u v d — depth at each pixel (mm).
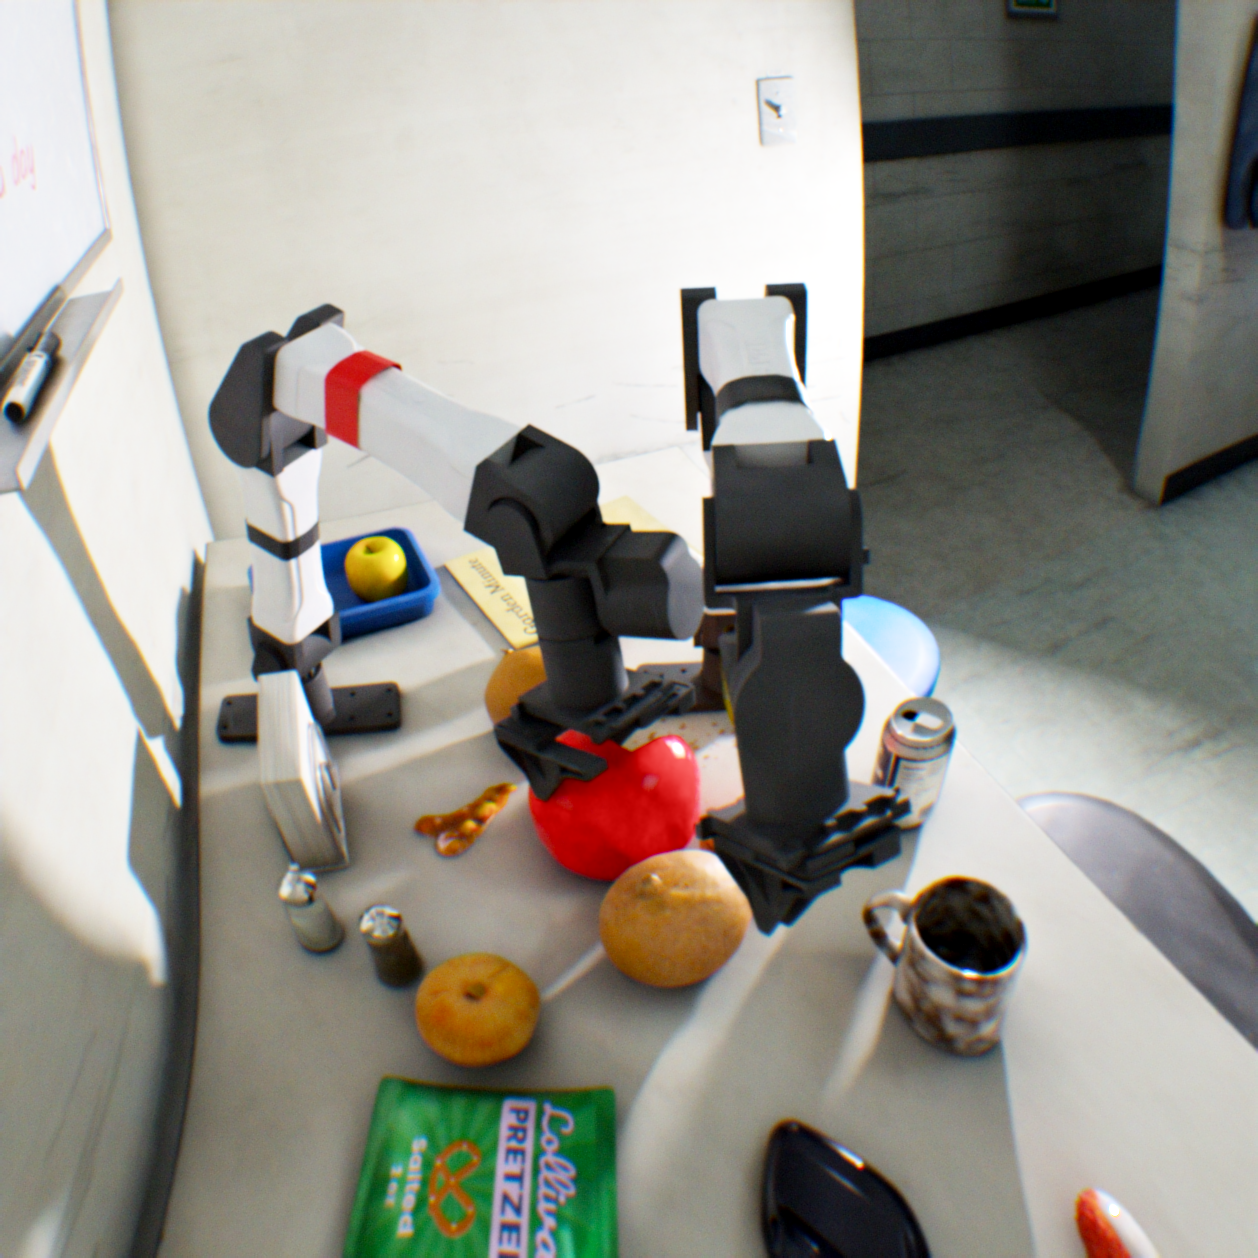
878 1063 483
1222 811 1293
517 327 1485
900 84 3135
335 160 1330
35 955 399
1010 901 490
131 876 571
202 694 941
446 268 1425
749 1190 435
